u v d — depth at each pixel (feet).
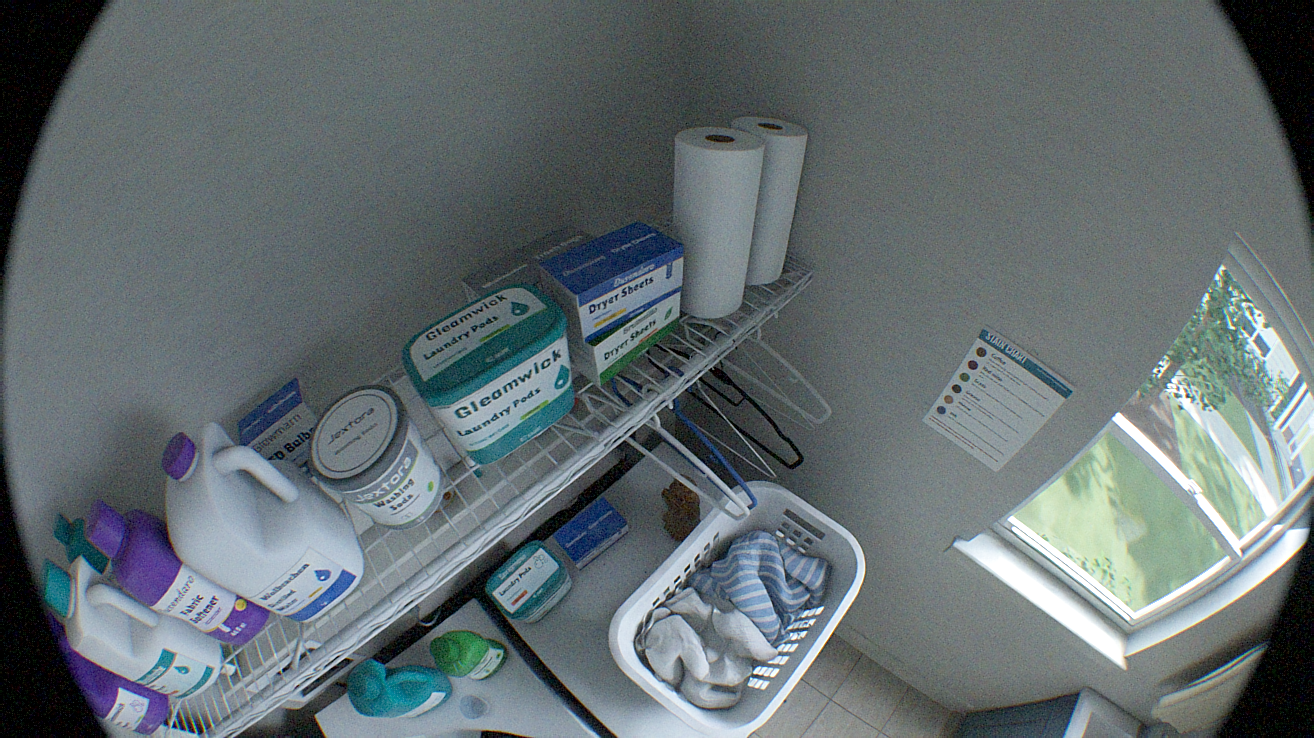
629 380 2.779
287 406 1.292
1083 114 0.941
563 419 3.013
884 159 1.882
